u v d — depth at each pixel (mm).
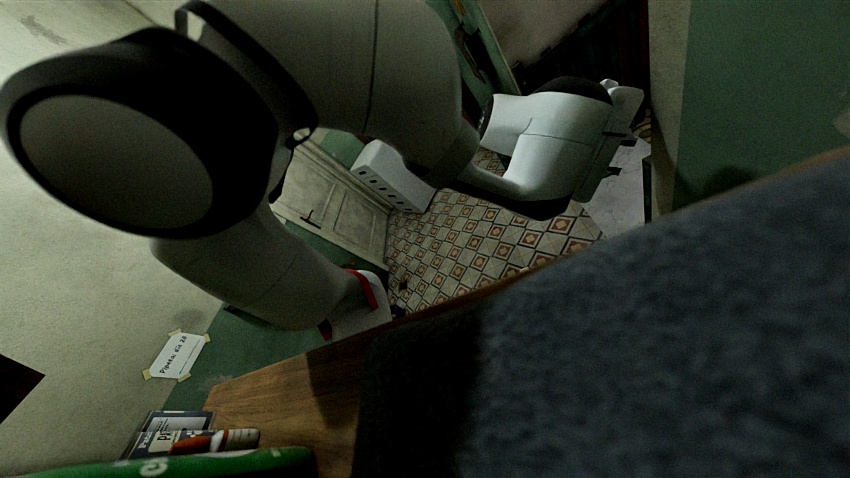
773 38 168
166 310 1037
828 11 137
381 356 114
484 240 1702
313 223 2080
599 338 54
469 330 82
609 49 974
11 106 81
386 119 175
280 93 143
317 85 146
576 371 54
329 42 131
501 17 913
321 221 2166
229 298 215
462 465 62
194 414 429
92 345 839
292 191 2064
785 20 157
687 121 287
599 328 55
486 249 1647
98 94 86
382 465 83
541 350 62
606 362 51
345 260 2054
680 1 217
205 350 1079
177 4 1556
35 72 82
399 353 103
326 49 133
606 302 56
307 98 147
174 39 102
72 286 862
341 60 138
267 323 1342
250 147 127
